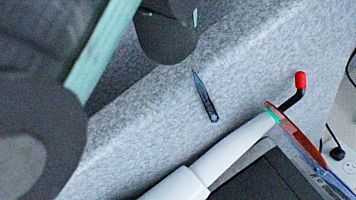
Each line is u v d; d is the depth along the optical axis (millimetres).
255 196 283
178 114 182
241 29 172
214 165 226
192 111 188
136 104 176
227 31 177
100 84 310
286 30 177
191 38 86
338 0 184
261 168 292
